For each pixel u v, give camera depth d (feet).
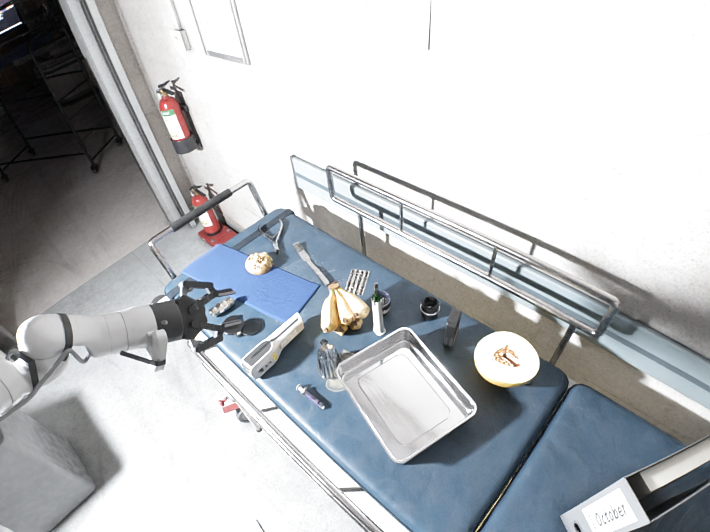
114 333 2.006
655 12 1.847
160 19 5.526
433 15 2.790
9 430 4.294
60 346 1.795
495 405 3.243
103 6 6.014
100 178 11.358
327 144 4.667
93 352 1.963
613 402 3.139
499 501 2.816
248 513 5.141
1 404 1.545
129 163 11.729
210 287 2.468
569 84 2.445
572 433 3.014
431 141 3.566
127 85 6.725
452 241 4.083
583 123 2.538
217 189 8.211
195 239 8.991
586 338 3.586
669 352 3.006
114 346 2.016
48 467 4.624
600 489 2.713
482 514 2.743
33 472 4.458
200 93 6.104
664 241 2.605
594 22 2.110
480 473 2.911
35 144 13.817
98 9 5.982
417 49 3.070
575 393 3.237
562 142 2.727
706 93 1.906
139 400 6.411
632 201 2.613
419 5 2.802
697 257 2.488
